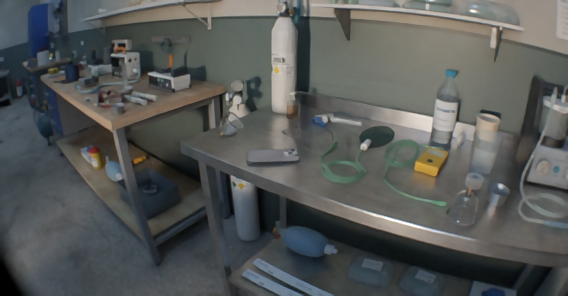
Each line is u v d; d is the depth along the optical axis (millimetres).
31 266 1042
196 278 1353
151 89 1541
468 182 701
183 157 2064
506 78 881
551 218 508
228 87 1619
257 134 1044
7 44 4109
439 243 556
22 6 4234
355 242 1436
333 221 1475
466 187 703
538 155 642
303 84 1358
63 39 3451
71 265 1198
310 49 1292
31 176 1968
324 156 896
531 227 500
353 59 1199
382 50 1123
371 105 1181
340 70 1243
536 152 646
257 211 1650
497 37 808
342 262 1279
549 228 477
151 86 1606
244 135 1034
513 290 857
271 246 1385
